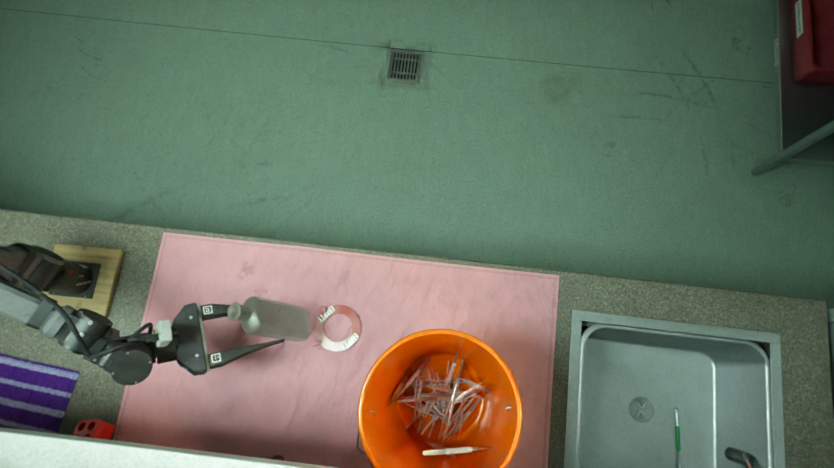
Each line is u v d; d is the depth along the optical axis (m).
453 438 1.072
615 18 2.321
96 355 0.808
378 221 2.124
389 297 1.142
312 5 2.357
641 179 2.149
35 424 1.092
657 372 1.275
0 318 1.144
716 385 1.261
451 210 2.130
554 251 2.086
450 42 2.305
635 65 2.267
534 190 2.145
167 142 2.215
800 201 2.119
